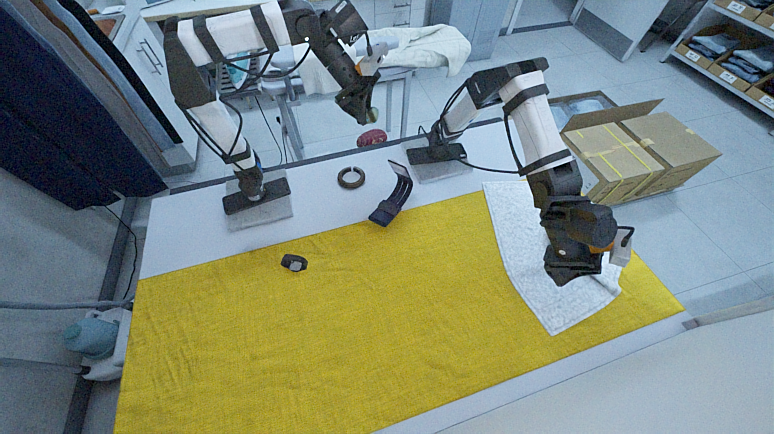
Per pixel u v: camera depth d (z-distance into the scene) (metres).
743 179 2.035
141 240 1.785
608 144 1.719
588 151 1.684
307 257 0.777
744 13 2.283
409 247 0.792
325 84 1.152
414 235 0.813
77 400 1.264
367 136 1.844
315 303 0.707
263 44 0.530
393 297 0.715
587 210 0.478
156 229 0.830
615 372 0.504
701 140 1.737
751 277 1.628
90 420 1.274
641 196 1.851
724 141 2.254
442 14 2.604
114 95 1.174
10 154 1.095
